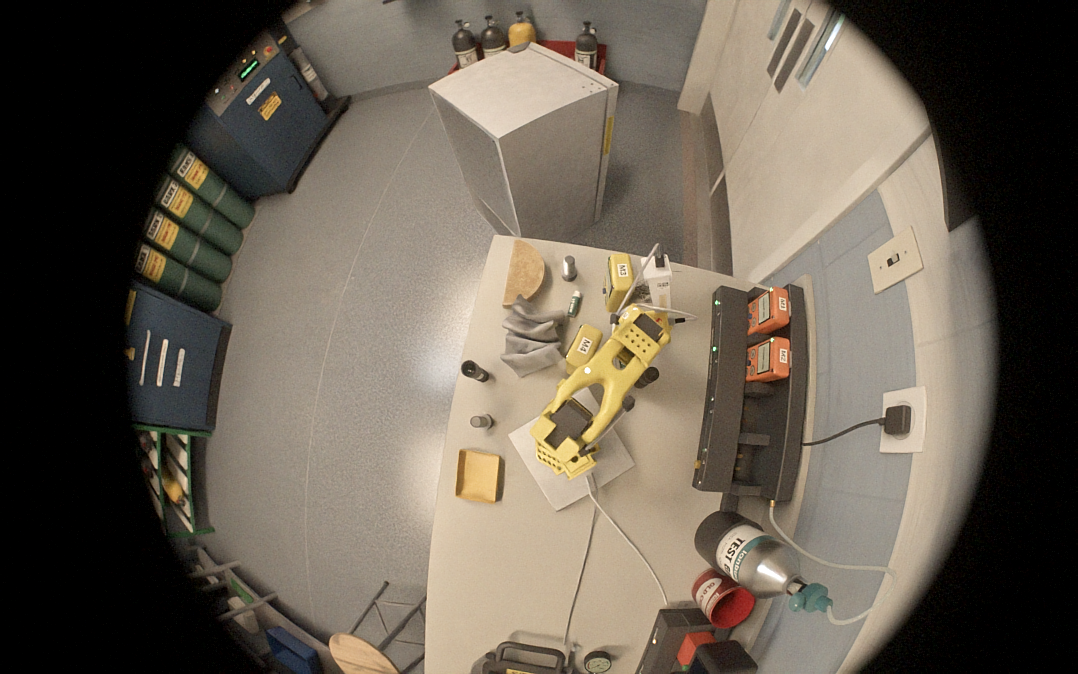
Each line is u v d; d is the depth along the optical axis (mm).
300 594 1203
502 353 610
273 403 1470
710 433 528
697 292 630
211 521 1258
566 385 336
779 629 341
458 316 1552
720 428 528
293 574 1235
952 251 172
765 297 509
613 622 494
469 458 569
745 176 1167
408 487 1383
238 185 1513
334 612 1194
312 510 1341
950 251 176
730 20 998
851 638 182
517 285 607
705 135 1725
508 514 549
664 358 603
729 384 544
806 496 438
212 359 1400
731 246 1320
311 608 1184
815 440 458
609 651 476
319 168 1848
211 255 1418
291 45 1077
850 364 399
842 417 398
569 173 1115
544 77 823
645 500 550
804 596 225
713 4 935
